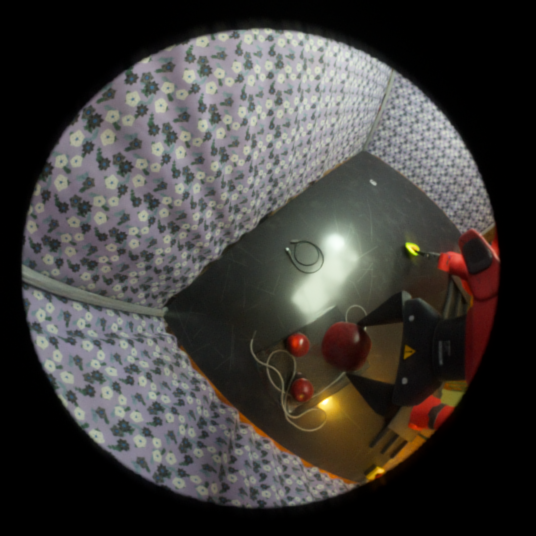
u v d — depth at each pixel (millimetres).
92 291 250
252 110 254
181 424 213
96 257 226
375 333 475
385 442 280
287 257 603
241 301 546
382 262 579
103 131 106
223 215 470
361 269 572
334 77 256
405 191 768
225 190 396
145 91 103
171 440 159
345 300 530
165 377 311
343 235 634
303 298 541
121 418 125
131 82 74
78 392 88
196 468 132
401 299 134
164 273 425
